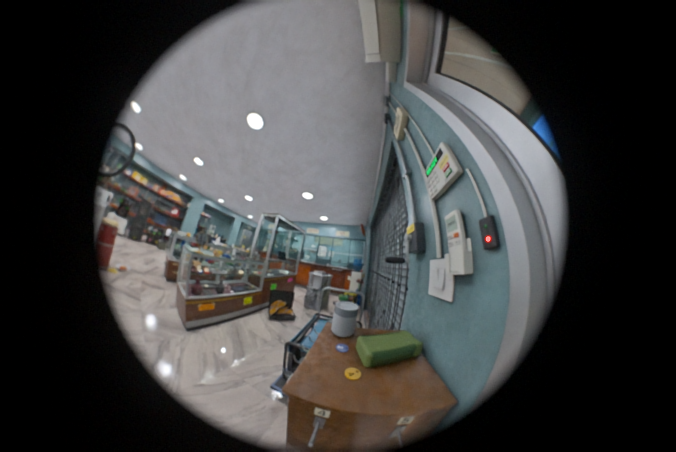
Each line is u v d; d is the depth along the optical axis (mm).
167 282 785
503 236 76
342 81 608
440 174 246
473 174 141
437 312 203
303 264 4074
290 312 1688
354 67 478
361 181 1938
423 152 357
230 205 4231
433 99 191
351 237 4184
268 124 1057
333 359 193
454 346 96
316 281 2502
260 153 1525
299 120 1027
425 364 125
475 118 118
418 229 385
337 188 2260
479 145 104
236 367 390
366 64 437
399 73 327
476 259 131
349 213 3331
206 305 726
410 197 474
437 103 183
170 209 2521
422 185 399
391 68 337
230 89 549
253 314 1381
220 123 909
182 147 1077
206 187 2742
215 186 2650
